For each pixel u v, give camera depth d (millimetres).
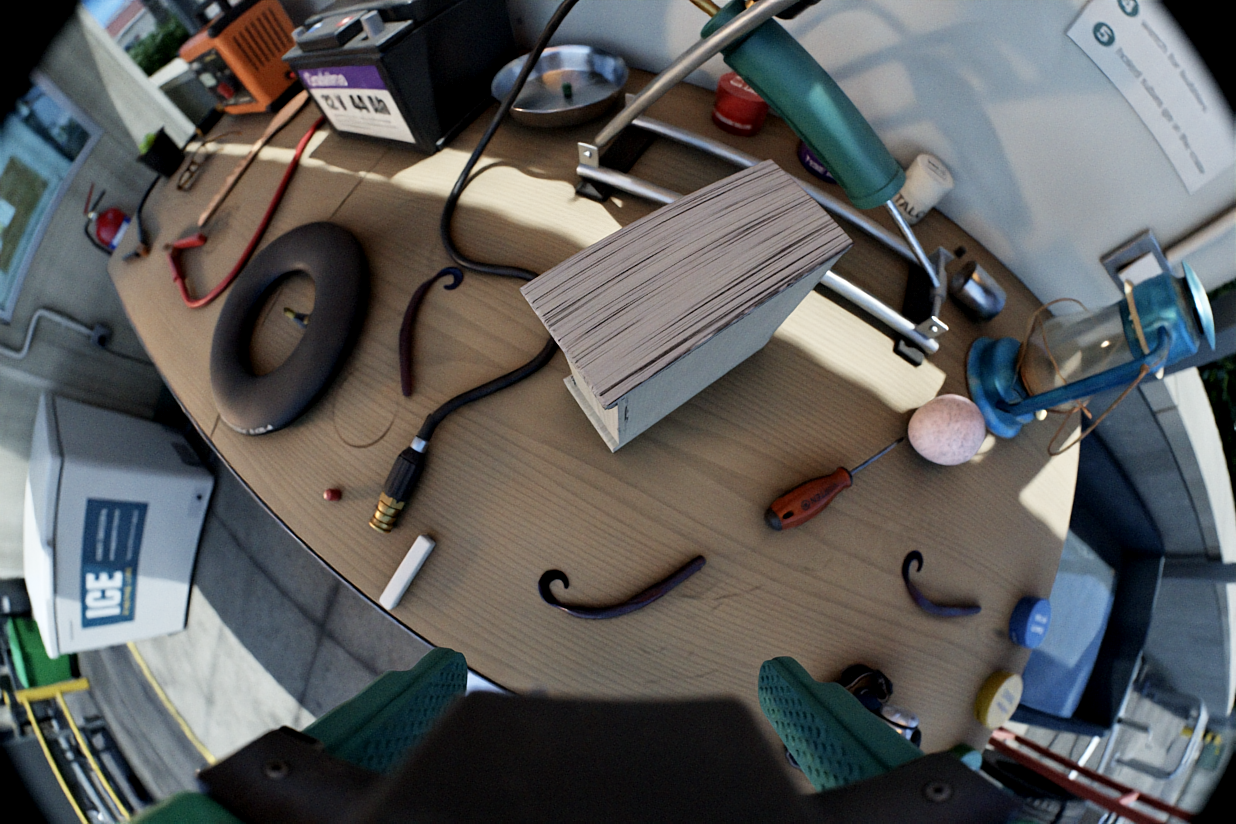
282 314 312
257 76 292
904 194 302
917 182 277
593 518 282
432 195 331
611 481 286
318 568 1126
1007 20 94
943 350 304
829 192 331
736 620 269
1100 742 824
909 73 211
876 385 298
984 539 274
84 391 629
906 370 300
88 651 912
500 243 319
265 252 294
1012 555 270
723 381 298
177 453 1022
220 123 407
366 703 70
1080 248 216
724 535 279
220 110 396
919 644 260
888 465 286
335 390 298
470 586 273
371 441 291
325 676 1058
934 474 285
